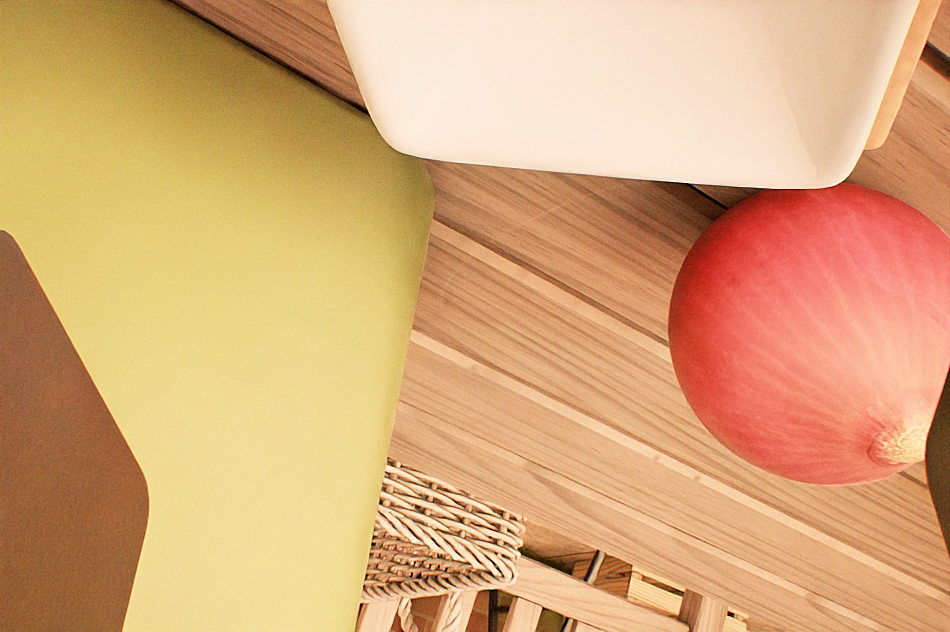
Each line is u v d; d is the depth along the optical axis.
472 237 0.360
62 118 0.252
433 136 0.213
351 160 0.292
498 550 0.976
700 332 0.254
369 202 0.291
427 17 0.195
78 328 0.239
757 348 0.241
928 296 0.235
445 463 0.561
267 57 0.289
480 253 0.362
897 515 0.471
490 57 0.210
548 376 0.433
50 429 0.071
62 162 0.249
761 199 0.262
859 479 0.253
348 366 0.273
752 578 0.607
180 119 0.268
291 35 0.284
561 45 0.208
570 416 0.463
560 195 0.318
